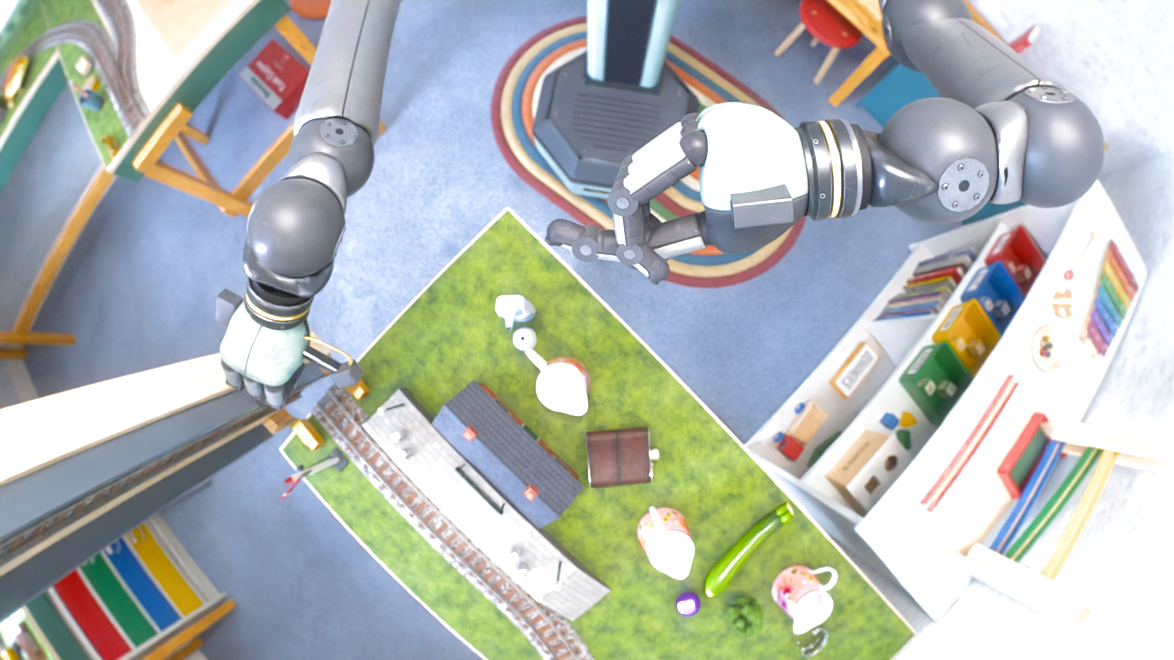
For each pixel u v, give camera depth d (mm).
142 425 293
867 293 1604
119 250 1638
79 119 1278
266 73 1544
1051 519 574
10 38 782
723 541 748
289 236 286
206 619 1408
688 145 227
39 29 797
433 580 751
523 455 667
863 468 971
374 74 360
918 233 1607
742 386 1601
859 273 1606
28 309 1279
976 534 720
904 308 1374
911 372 1057
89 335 1631
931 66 293
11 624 747
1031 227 1019
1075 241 744
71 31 789
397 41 1642
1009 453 716
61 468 200
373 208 1626
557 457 741
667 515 716
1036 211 968
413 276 1619
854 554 1123
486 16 1641
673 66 1623
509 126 1623
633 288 1612
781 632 743
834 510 876
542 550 720
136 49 785
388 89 1637
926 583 733
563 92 1363
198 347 1622
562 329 758
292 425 730
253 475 1609
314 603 1595
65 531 254
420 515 750
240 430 577
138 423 285
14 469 162
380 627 1591
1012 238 1020
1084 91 1003
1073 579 535
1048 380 739
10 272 1360
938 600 731
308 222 292
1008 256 1101
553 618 744
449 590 750
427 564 752
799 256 1609
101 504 278
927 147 198
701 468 752
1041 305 742
